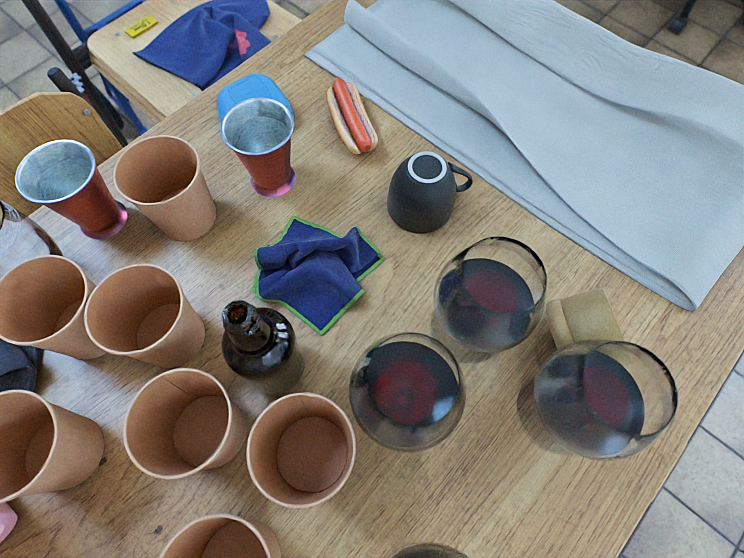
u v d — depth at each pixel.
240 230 0.619
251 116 0.587
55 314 0.552
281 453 0.499
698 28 1.832
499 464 0.506
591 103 0.699
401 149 0.673
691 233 0.594
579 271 0.598
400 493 0.494
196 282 0.589
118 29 1.064
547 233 0.619
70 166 0.572
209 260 0.601
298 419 0.511
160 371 0.544
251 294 0.583
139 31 1.052
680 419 0.525
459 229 0.621
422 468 0.504
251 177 0.650
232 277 0.592
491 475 0.502
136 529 0.480
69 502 0.489
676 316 0.574
